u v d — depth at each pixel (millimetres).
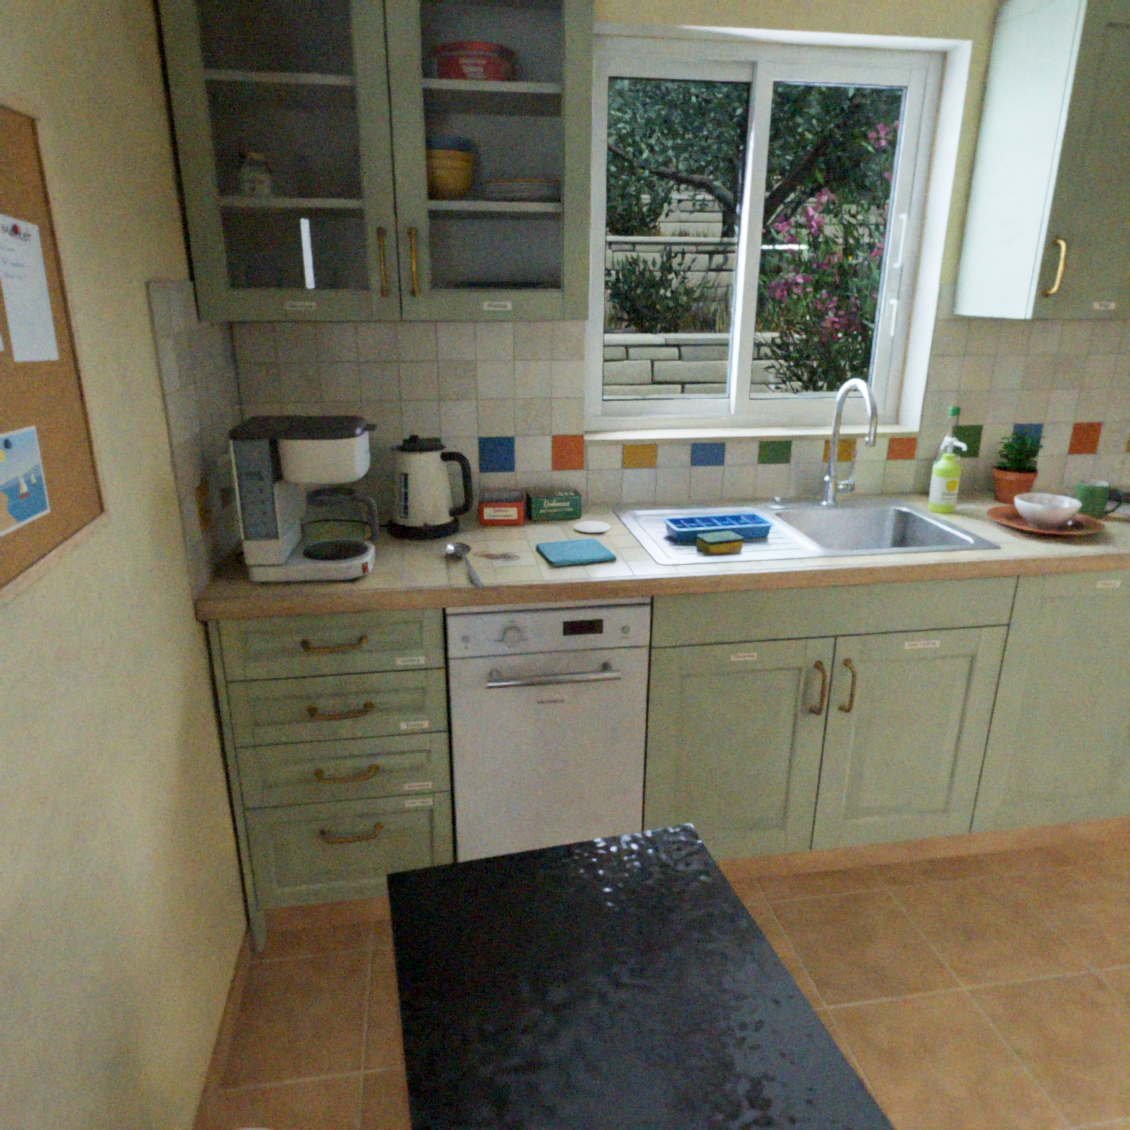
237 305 1757
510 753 1906
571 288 1855
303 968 1937
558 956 671
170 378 1551
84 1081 1070
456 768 1895
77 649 1112
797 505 2369
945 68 2249
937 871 2265
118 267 1332
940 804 2184
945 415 2451
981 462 2519
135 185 1432
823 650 1968
